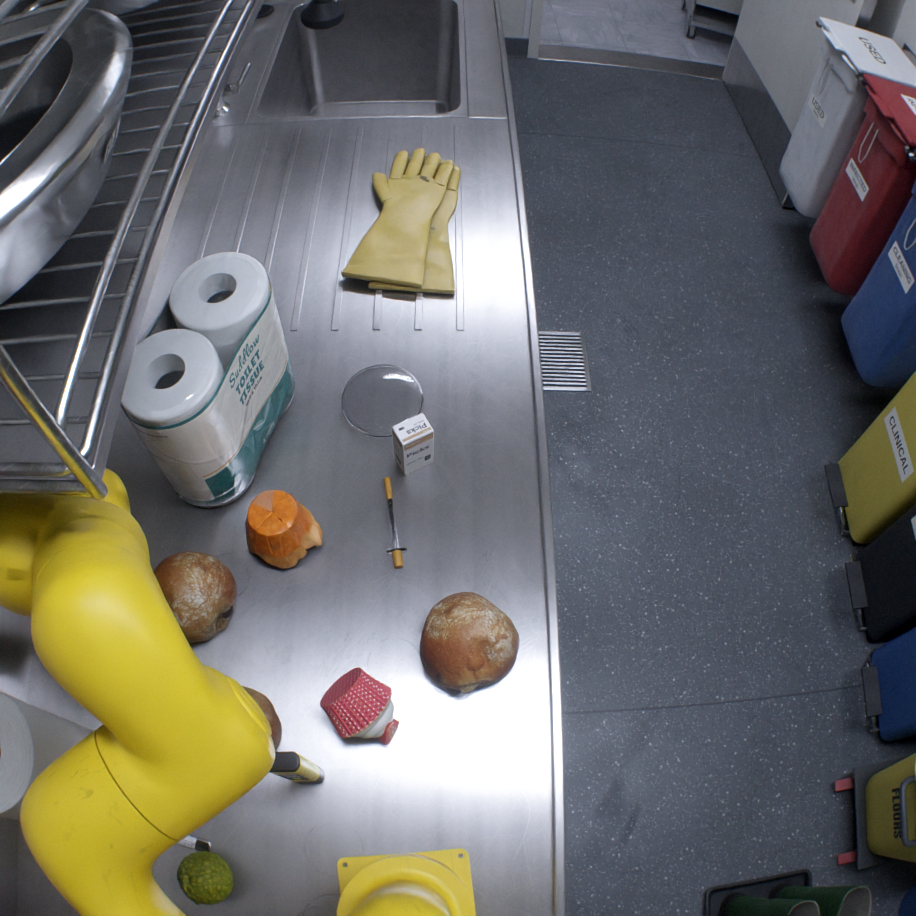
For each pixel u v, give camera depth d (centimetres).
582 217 231.2
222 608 74.7
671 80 276.9
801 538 179.8
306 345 94.0
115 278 44.9
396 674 75.0
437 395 90.7
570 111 260.5
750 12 237.2
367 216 105.3
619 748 155.8
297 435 87.9
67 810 32.4
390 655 76.0
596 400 198.0
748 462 190.1
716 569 175.9
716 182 244.0
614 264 221.7
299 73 150.7
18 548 40.0
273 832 66.8
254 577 79.6
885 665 152.5
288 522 76.0
